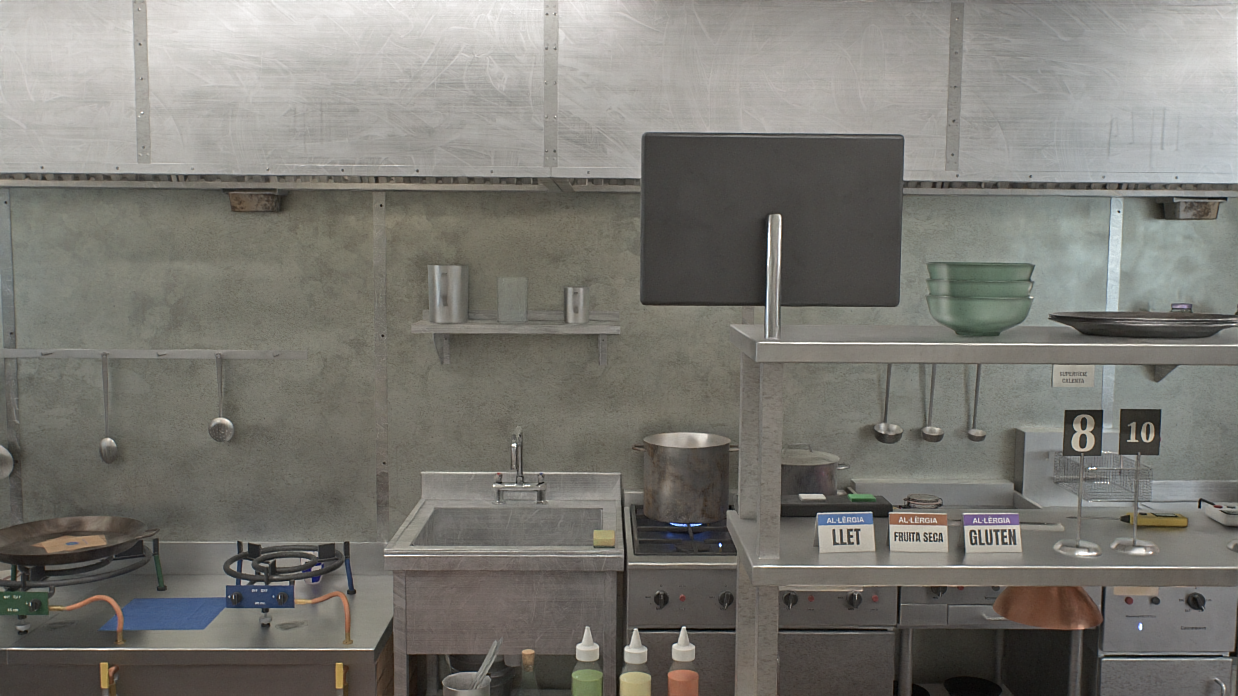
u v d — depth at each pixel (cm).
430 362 406.5
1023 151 308.4
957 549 171.3
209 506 410.1
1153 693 342.1
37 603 341.1
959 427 412.3
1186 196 392.0
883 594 336.9
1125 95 307.5
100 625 356.4
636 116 305.7
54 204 399.1
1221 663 341.6
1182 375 411.8
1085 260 407.2
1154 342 162.5
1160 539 178.1
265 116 304.0
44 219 399.5
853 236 164.7
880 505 191.0
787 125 306.7
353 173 305.7
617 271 404.7
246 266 402.3
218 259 401.9
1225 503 410.9
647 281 164.8
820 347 159.1
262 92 303.4
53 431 406.5
